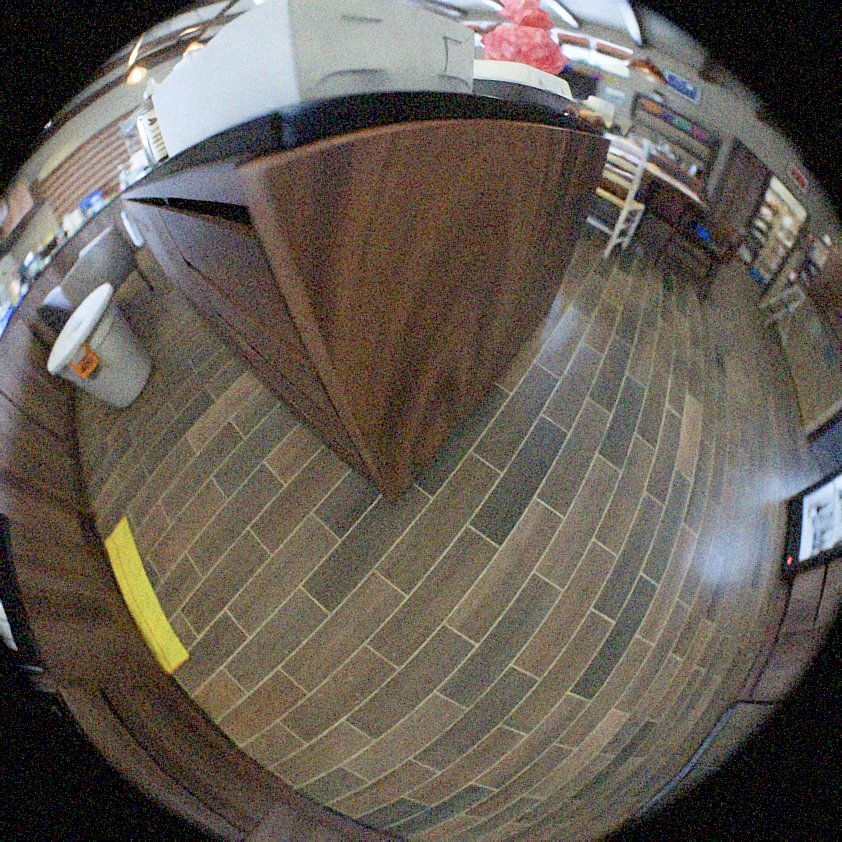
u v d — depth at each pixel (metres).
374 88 0.129
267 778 0.317
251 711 0.509
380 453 0.487
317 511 0.873
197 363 1.171
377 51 0.095
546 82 0.200
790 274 1.072
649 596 0.682
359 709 0.564
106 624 0.406
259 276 0.205
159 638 0.579
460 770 0.422
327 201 0.138
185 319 1.341
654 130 1.476
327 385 0.307
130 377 0.992
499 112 0.196
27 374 0.540
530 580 0.763
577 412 1.031
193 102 0.093
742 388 1.107
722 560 0.676
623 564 0.755
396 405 0.421
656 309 1.372
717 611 0.565
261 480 0.916
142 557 0.734
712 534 0.744
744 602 0.528
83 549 0.550
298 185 0.116
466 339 0.506
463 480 0.921
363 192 0.152
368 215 0.170
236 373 1.132
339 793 0.337
